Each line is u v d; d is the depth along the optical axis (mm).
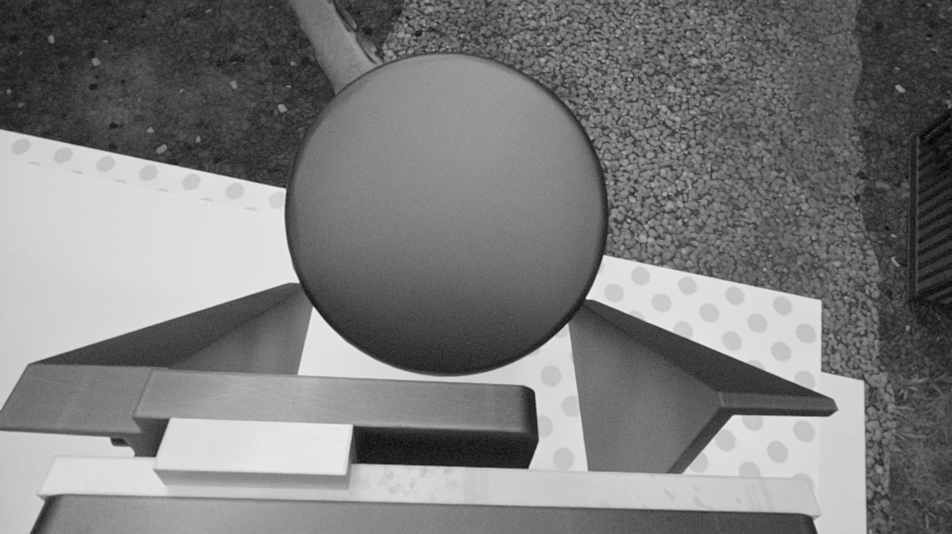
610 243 1247
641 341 124
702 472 371
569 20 1456
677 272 418
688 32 1453
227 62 1385
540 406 383
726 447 377
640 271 418
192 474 71
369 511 73
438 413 78
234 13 1437
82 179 431
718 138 1346
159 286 404
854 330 1194
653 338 129
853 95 1399
